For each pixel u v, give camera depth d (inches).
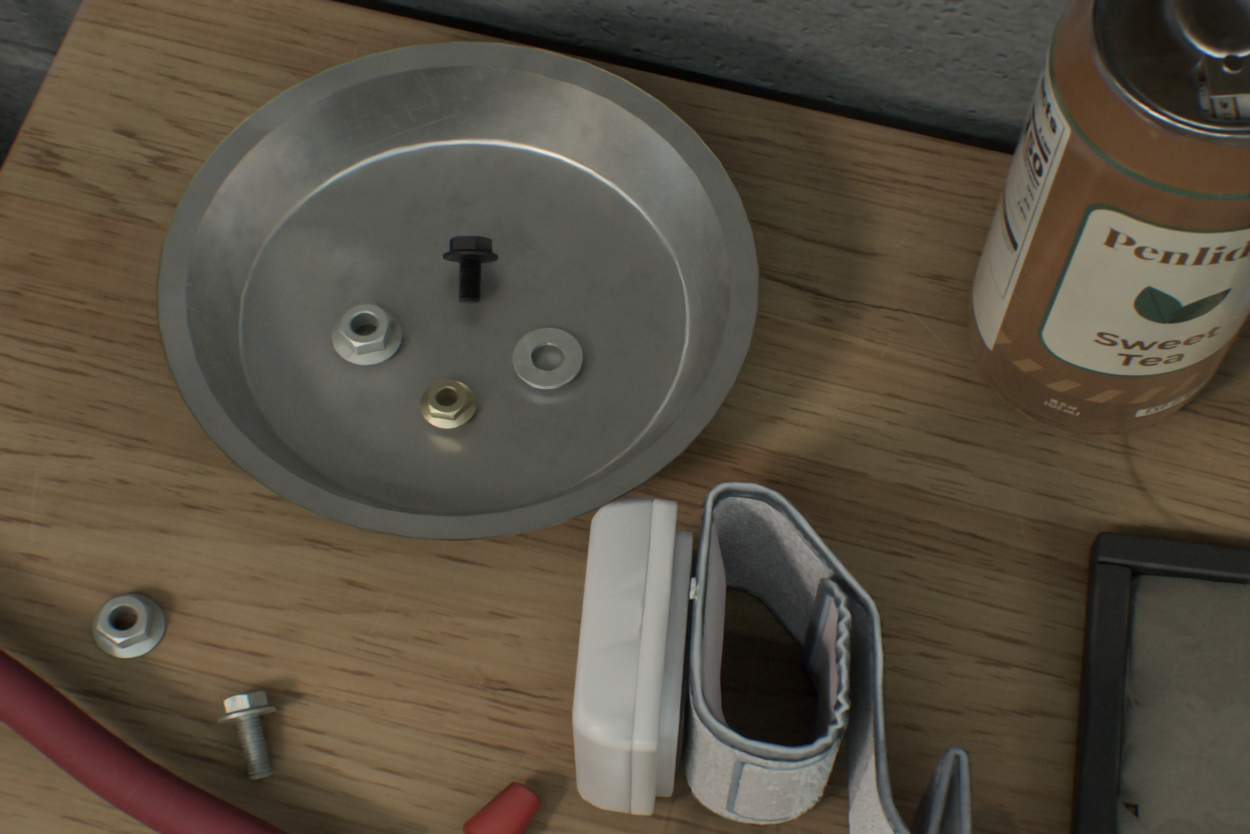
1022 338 22.38
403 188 24.53
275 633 22.98
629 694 19.69
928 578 23.24
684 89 25.63
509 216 24.39
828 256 24.76
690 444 23.85
